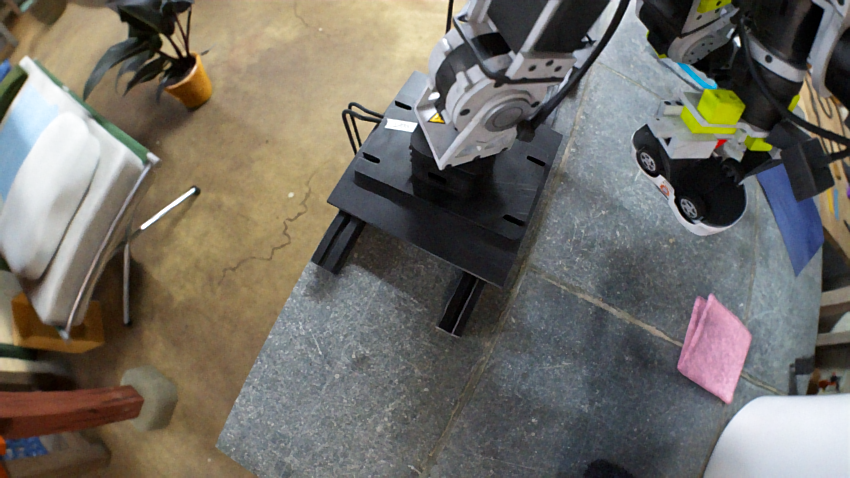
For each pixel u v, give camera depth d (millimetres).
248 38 1438
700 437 338
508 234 367
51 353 909
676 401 355
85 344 894
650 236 424
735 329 377
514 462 333
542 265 405
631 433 343
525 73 207
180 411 929
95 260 678
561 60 204
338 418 342
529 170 392
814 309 397
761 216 447
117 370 943
